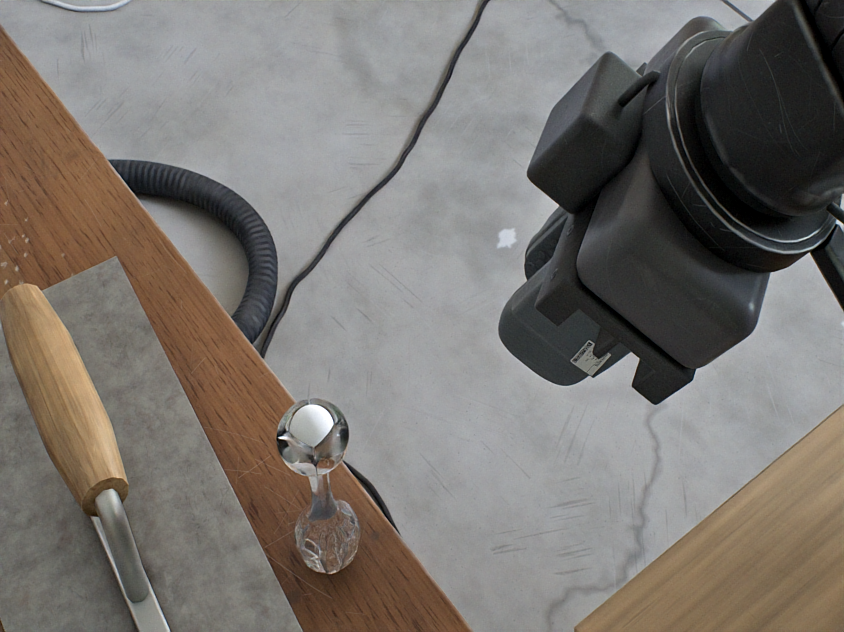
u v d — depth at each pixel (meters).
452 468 1.663
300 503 0.757
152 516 0.756
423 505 1.636
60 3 2.170
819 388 1.705
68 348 0.722
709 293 0.432
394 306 1.808
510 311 0.517
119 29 2.141
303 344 1.779
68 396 0.698
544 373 0.532
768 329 1.759
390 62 2.072
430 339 1.774
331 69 2.069
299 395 1.734
